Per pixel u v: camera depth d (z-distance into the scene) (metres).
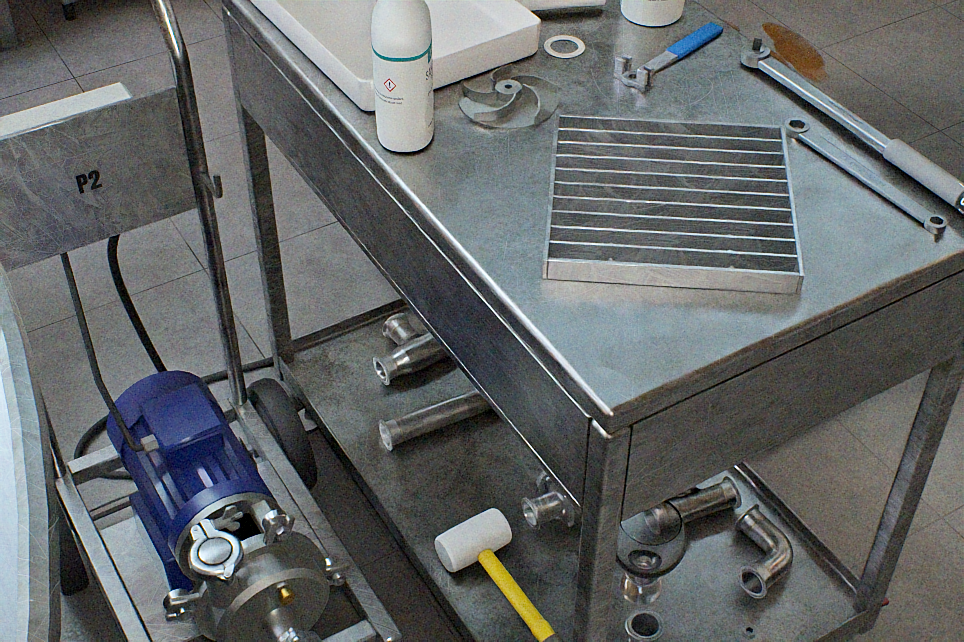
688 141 1.456
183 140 1.782
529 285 1.308
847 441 2.294
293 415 2.079
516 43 1.584
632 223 1.355
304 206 2.766
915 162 1.421
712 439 1.306
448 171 1.444
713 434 1.301
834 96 3.074
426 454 2.056
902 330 1.379
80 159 1.715
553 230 1.339
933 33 3.280
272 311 2.112
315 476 2.118
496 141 1.485
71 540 1.938
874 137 1.465
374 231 1.548
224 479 1.743
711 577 1.889
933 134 2.964
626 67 1.576
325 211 2.754
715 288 1.303
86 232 1.788
